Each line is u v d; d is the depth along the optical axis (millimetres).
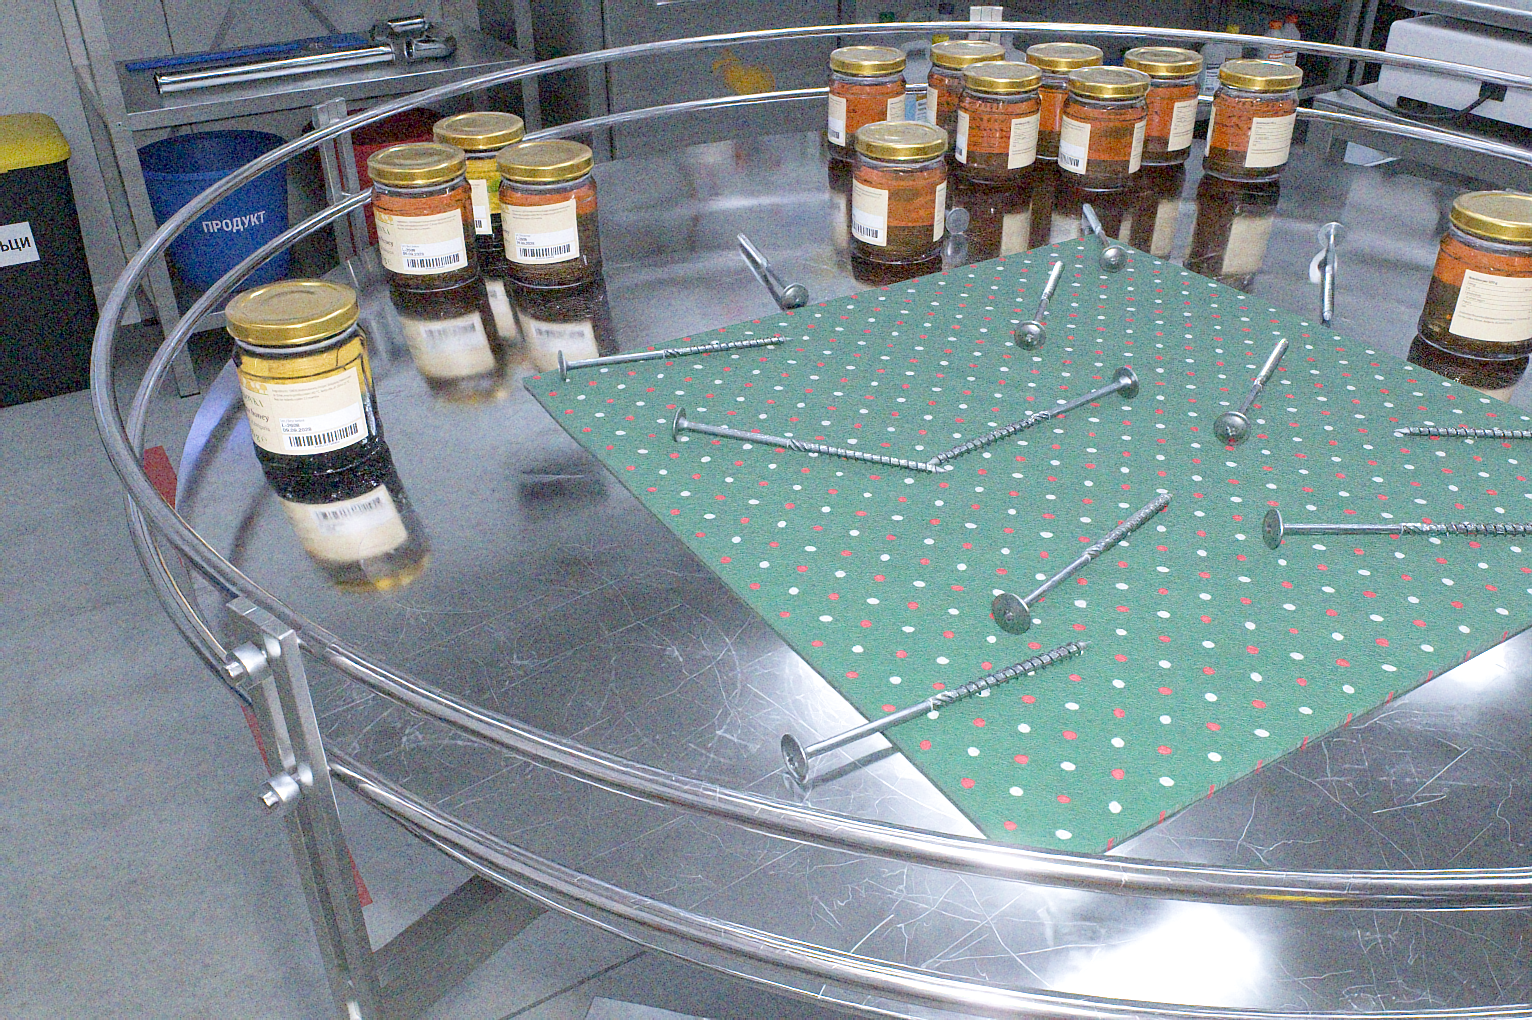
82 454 2467
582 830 477
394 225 880
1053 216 1029
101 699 1863
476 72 2683
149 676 1906
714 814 364
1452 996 414
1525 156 1040
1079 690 536
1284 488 670
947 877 457
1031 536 634
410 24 2898
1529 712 528
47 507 2306
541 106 2908
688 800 366
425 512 664
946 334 833
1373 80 4110
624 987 1442
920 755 504
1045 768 498
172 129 2849
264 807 446
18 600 2069
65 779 1726
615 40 2629
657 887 454
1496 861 461
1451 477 678
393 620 587
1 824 1658
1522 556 616
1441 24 1238
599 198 1074
